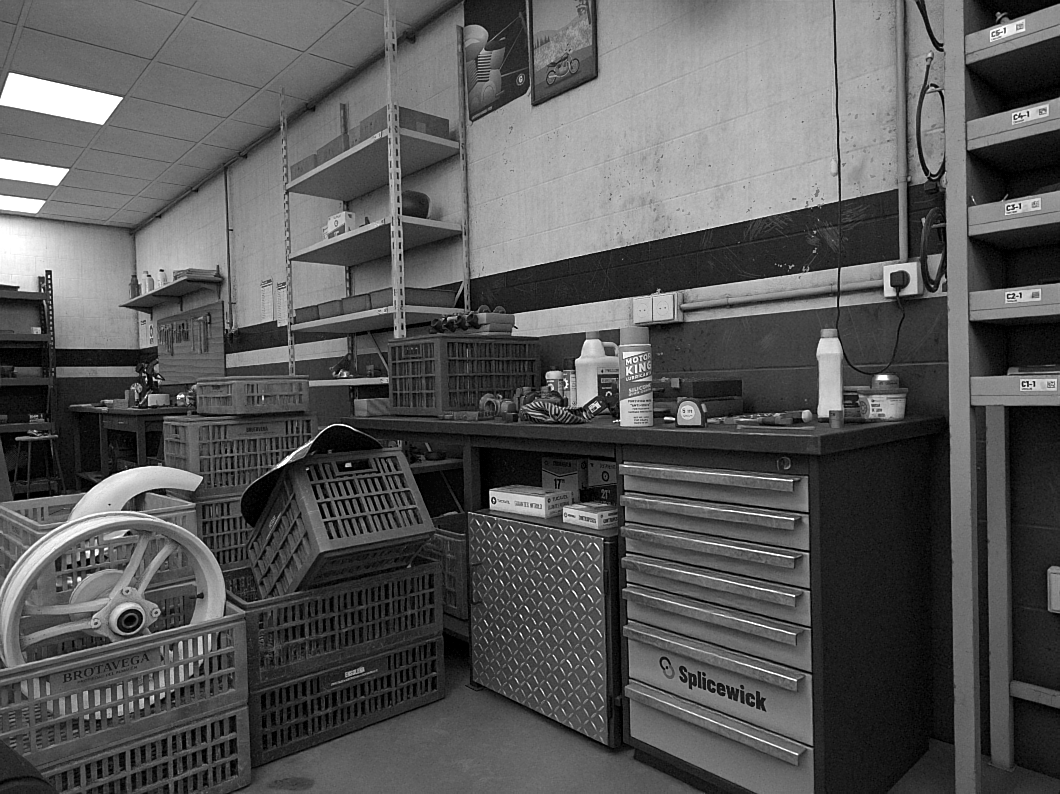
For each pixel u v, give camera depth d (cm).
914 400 187.4
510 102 303.8
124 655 154.6
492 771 176.9
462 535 241.8
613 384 225.3
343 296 421.9
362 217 401.8
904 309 188.5
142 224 729.8
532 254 296.7
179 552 206.4
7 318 697.8
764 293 218.6
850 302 199.1
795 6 208.0
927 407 185.1
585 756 182.7
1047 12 139.1
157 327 709.5
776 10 212.5
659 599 165.2
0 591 159.6
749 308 222.6
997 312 147.2
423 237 337.8
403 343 264.5
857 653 150.3
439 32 340.5
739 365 225.9
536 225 294.3
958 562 153.9
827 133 202.3
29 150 520.3
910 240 186.8
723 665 152.9
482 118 318.4
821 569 139.4
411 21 351.5
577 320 278.6
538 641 199.5
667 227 244.9
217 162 559.5
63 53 374.6
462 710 210.5
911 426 166.0
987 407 171.3
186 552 181.9
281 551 198.4
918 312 186.0
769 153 215.7
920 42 183.4
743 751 153.8
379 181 373.6
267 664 183.5
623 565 173.1
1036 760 169.9
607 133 263.7
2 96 424.2
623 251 259.9
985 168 159.6
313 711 191.9
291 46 374.1
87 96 427.6
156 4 329.9
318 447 199.7
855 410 182.1
